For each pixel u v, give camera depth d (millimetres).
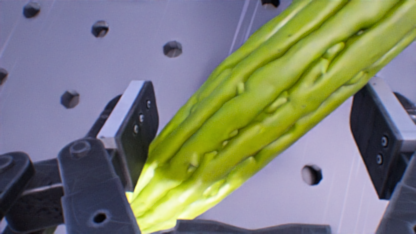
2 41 222
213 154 106
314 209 186
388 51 99
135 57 215
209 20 219
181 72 210
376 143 98
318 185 189
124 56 215
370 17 94
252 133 100
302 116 101
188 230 67
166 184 111
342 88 103
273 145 106
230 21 218
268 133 100
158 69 212
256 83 99
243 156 103
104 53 216
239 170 108
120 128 97
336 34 95
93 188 69
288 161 193
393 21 95
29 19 225
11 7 228
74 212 64
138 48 216
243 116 100
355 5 94
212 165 105
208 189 111
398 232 55
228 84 104
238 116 100
